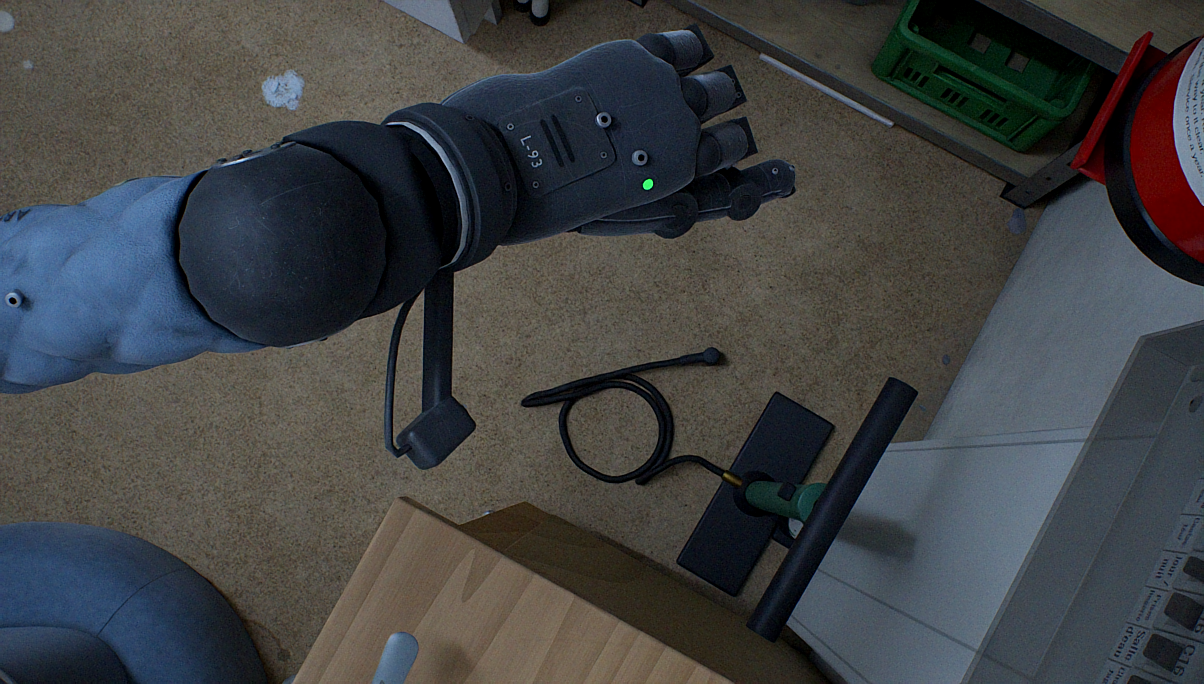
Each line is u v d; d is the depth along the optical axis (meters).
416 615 0.829
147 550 1.605
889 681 1.012
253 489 1.683
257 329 0.442
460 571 0.831
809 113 1.721
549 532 1.270
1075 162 0.770
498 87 0.510
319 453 1.687
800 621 1.474
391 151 0.470
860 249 1.705
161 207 0.445
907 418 1.687
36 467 1.687
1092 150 0.761
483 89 0.510
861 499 1.506
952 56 1.451
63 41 1.734
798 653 1.618
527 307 1.701
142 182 0.462
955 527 1.061
